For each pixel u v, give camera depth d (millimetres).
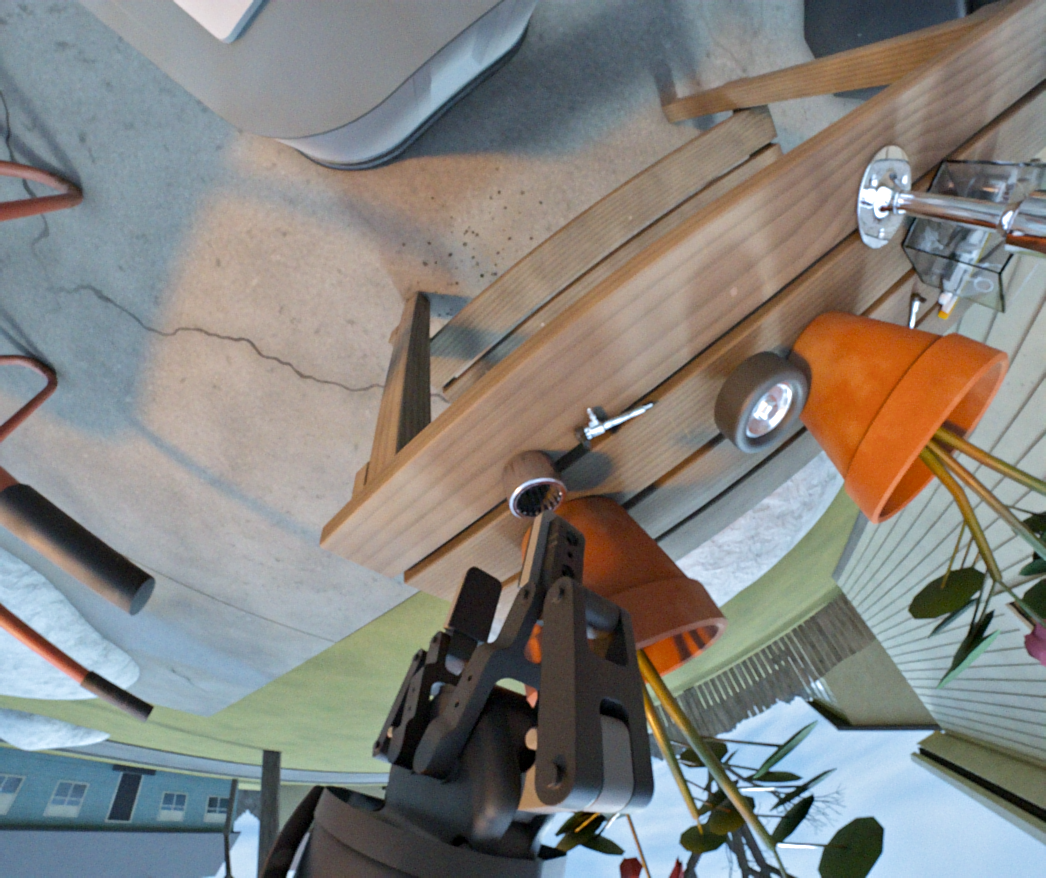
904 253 161
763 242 147
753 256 152
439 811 65
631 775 52
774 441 185
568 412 193
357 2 157
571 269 468
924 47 113
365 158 405
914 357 115
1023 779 816
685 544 331
